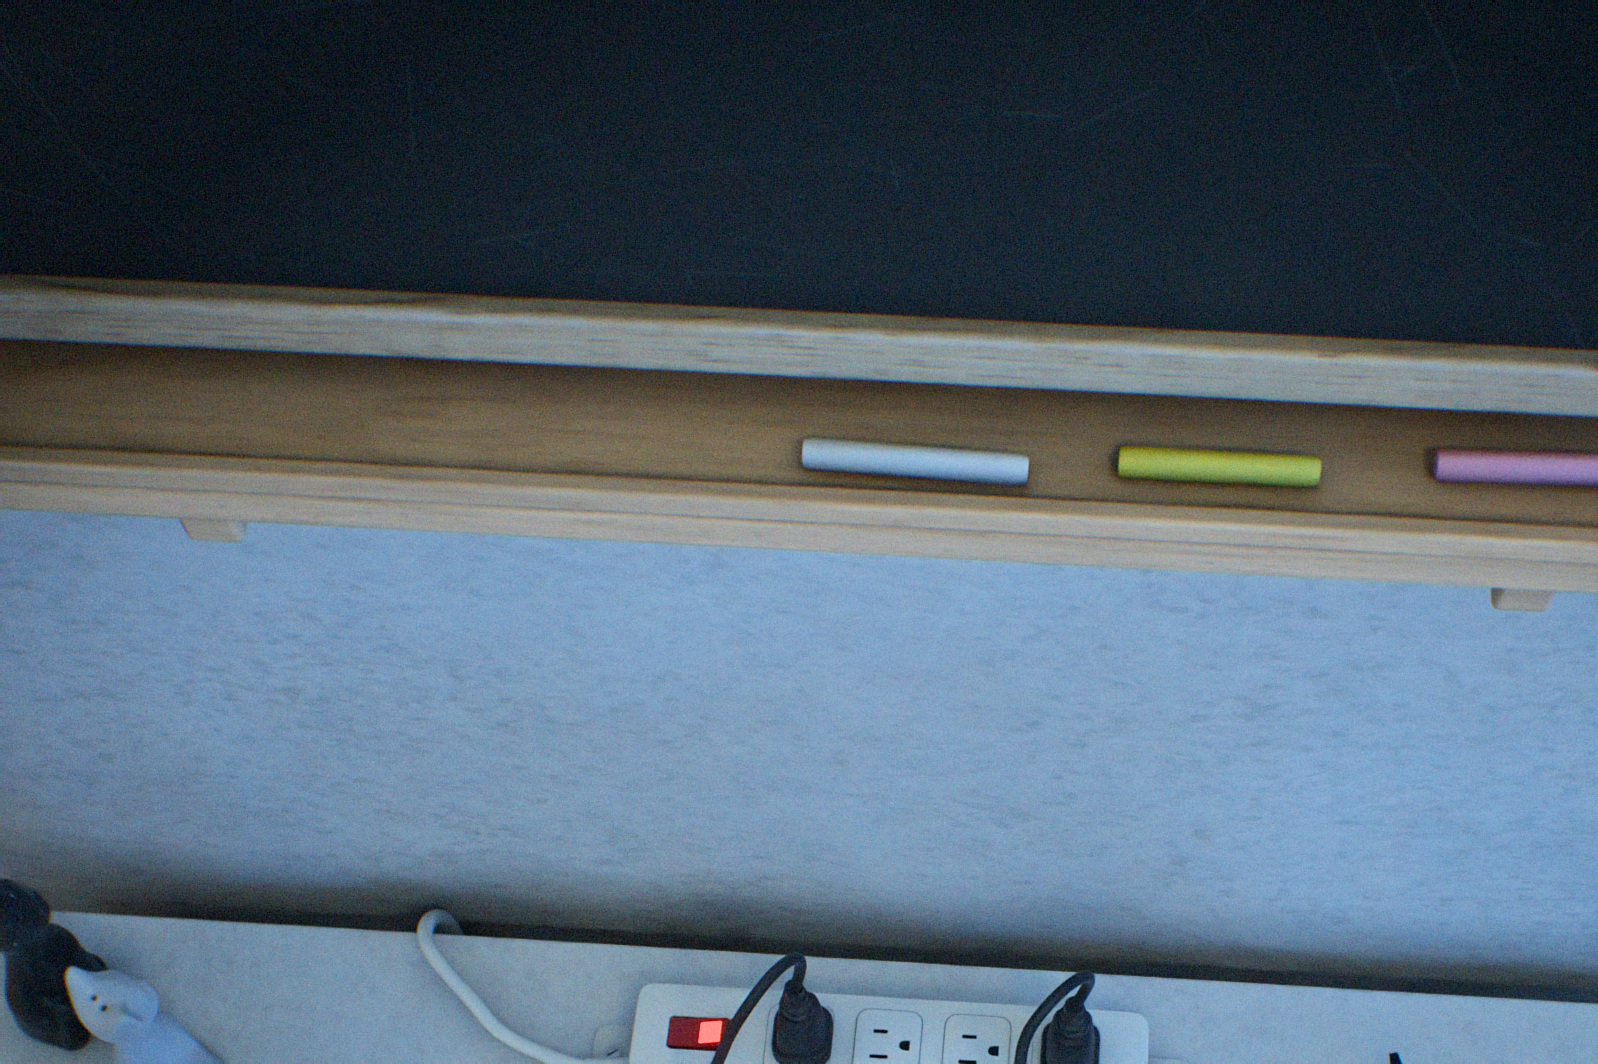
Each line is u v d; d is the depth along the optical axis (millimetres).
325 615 888
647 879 1080
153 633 910
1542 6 558
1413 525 678
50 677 948
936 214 639
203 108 622
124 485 700
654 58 595
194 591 879
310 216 658
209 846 1082
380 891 1114
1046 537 691
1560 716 890
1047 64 587
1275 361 674
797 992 978
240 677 936
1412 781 944
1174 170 617
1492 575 691
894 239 650
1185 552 692
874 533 695
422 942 1078
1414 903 1045
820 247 655
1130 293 663
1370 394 684
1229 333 675
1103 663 879
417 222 657
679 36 587
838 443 693
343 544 843
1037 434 705
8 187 656
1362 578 697
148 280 689
